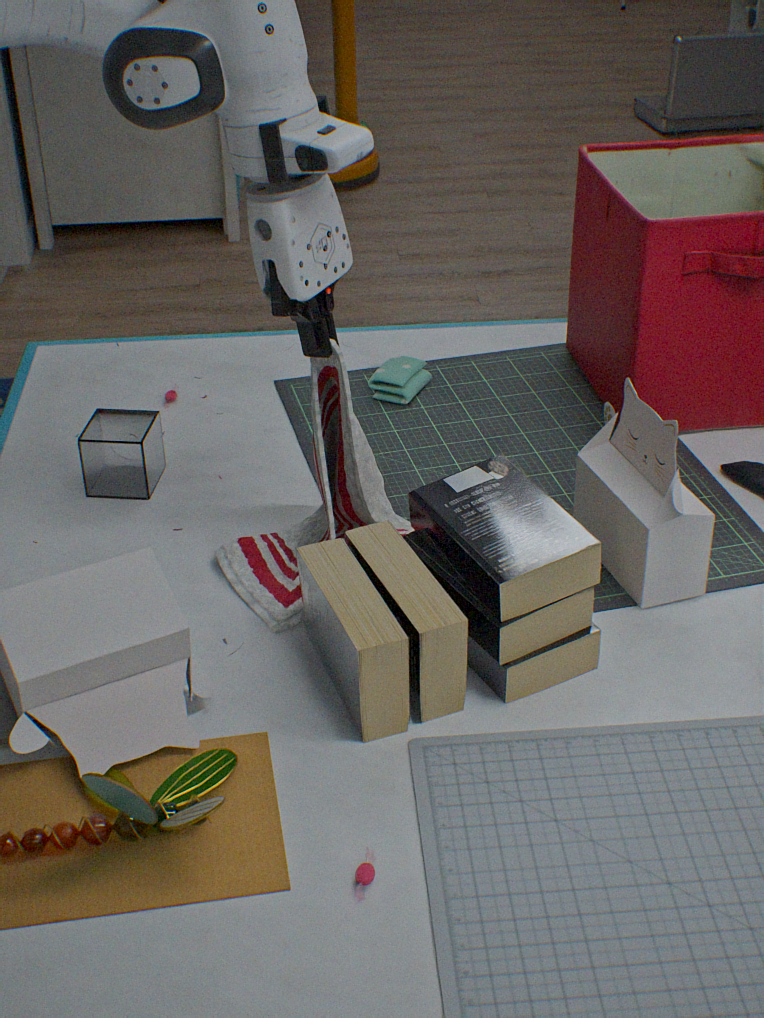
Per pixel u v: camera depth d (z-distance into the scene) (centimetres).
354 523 149.2
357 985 102.4
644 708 128.2
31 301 434.8
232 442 172.3
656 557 137.8
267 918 108.0
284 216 125.5
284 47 119.6
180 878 111.3
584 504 149.1
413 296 431.9
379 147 559.0
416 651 123.1
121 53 120.0
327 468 150.8
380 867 112.2
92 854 113.7
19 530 156.1
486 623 126.1
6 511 159.6
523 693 129.4
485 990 101.4
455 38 708.8
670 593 140.9
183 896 109.7
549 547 125.5
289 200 125.6
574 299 184.9
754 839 113.6
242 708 129.3
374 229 481.5
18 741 120.4
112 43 121.1
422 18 747.7
